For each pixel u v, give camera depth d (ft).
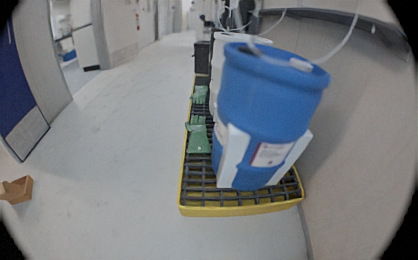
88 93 4.781
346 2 0.734
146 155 2.768
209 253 1.498
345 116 1.221
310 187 1.758
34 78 2.337
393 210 0.337
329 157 1.465
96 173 2.301
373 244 0.379
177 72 6.195
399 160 0.427
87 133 3.099
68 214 1.535
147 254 1.405
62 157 2.416
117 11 5.639
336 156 1.337
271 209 1.794
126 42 7.449
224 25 6.363
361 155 0.935
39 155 2.280
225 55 1.069
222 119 1.385
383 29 0.331
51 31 2.448
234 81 1.052
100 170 2.368
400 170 0.393
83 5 4.407
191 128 2.722
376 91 0.730
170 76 5.823
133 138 3.094
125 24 6.748
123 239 1.509
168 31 18.650
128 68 6.829
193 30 26.269
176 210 1.990
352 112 1.104
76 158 2.477
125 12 6.301
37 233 0.958
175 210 1.989
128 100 4.325
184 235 1.695
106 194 2.023
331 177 1.365
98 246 1.311
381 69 0.613
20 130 1.866
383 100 0.650
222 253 1.497
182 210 1.687
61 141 2.777
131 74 6.106
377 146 0.727
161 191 2.219
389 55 0.464
